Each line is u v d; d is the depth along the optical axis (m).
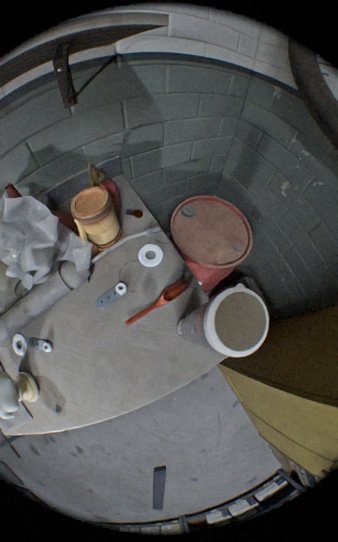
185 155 0.568
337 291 0.428
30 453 0.562
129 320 0.305
